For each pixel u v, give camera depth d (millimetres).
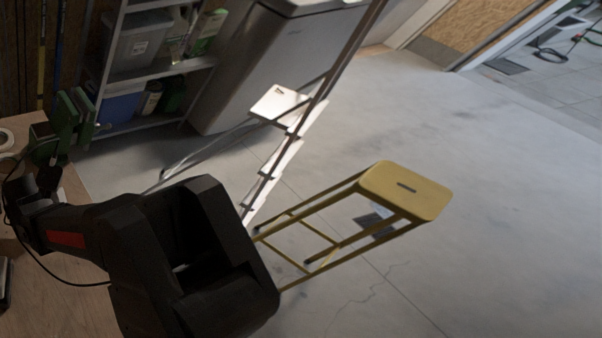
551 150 1931
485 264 1530
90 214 200
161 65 1709
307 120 1073
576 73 2359
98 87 1654
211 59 1723
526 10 2030
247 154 2017
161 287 142
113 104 1865
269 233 1367
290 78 1783
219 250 175
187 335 144
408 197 988
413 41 2586
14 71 1765
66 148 761
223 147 1254
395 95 2296
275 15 1438
